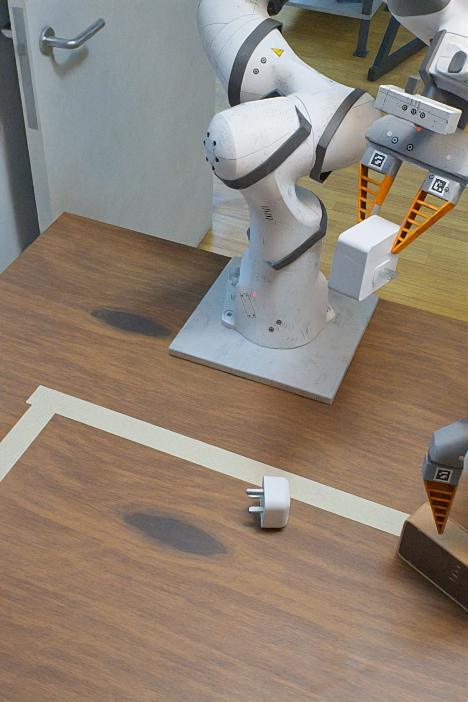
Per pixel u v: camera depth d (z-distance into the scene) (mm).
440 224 3138
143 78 2175
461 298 2819
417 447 1226
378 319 1435
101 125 2018
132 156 2237
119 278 1492
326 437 1234
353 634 1006
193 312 1408
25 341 1363
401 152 973
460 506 1151
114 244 1566
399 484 1175
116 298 1451
